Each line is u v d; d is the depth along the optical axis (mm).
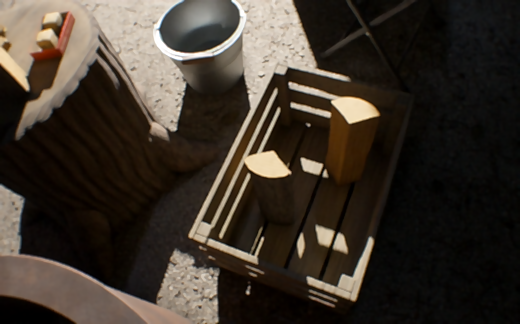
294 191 1014
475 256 896
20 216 1087
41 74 706
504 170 986
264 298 918
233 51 1083
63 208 882
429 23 1255
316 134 1084
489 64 1149
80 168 797
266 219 987
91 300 524
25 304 622
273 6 1377
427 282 885
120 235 1040
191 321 901
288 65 918
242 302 916
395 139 949
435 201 974
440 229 939
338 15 1318
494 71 1131
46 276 548
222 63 1087
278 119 1070
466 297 856
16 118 663
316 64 1228
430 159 1029
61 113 677
